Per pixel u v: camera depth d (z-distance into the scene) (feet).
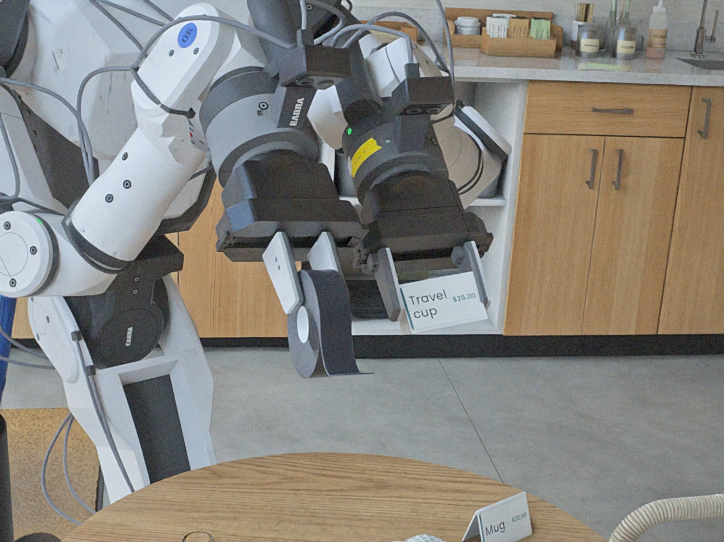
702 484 9.291
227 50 3.118
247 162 2.947
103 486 8.738
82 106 3.790
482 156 4.215
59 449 9.208
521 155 10.739
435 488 4.126
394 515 3.932
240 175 2.933
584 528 3.913
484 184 4.249
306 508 3.945
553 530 3.891
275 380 10.810
